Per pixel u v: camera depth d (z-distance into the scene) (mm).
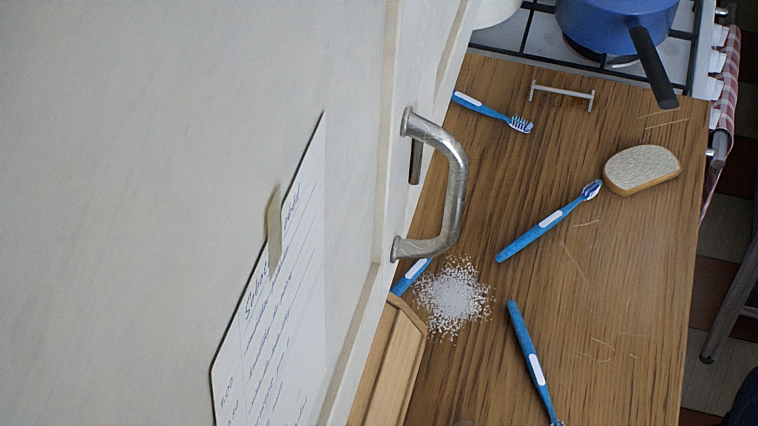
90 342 205
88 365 206
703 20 1689
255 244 312
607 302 1322
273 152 308
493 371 1256
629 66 1635
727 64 1833
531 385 1246
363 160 462
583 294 1329
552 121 1511
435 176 1440
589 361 1269
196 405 289
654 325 1304
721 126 1742
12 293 169
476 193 1424
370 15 404
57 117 170
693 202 1428
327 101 364
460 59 757
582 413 1226
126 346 225
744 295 2132
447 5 636
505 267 1350
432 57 601
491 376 1252
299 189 348
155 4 199
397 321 1189
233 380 319
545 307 1314
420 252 610
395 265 652
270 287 339
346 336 563
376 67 449
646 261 1364
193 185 244
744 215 2588
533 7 1664
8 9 148
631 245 1379
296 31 303
